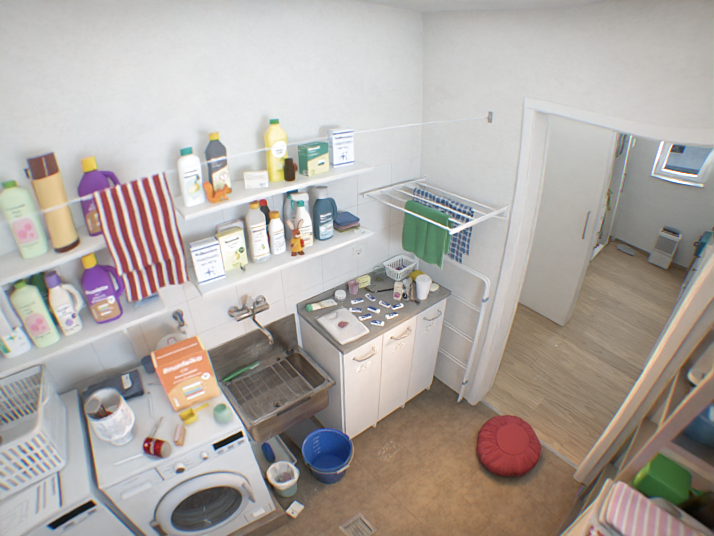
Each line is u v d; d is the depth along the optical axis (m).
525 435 2.064
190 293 1.633
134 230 0.921
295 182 1.496
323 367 2.052
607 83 1.165
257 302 1.870
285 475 1.971
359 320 1.978
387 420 2.433
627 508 0.927
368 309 2.054
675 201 3.811
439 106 1.953
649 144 3.858
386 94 1.860
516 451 1.969
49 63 0.924
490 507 1.782
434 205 1.967
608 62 1.131
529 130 1.555
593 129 2.347
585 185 2.581
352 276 2.247
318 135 1.722
